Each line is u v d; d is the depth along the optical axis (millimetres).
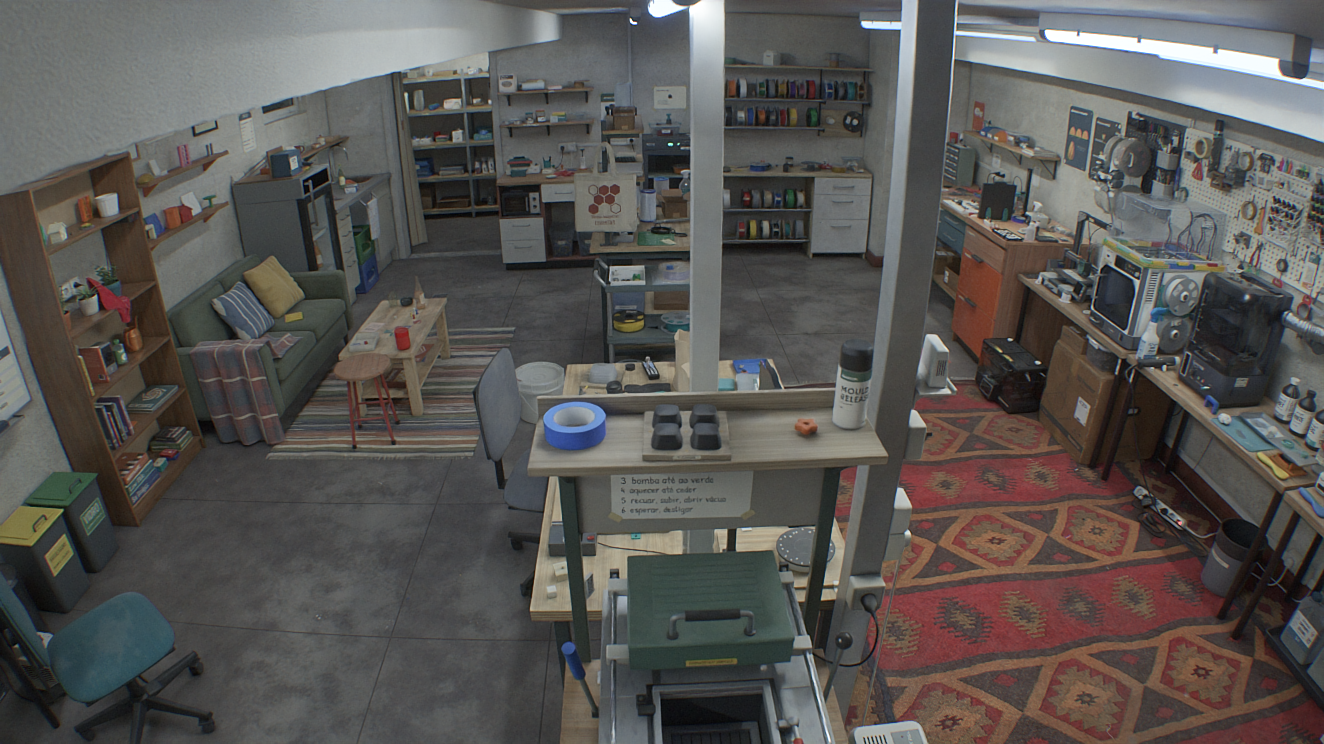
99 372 3095
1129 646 2513
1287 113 2161
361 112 6553
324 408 4416
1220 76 2514
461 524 3402
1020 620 2717
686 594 1479
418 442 4055
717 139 1396
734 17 6307
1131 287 3581
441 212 8585
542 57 6419
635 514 1587
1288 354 2718
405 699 2453
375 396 4289
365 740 2274
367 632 2748
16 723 2081
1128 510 3310
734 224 7201
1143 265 3127
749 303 5925
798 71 6541
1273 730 2006
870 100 6556
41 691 2245
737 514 1596
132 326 3475
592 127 6732
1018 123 5236
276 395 3965
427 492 3633
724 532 2159
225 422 3962
